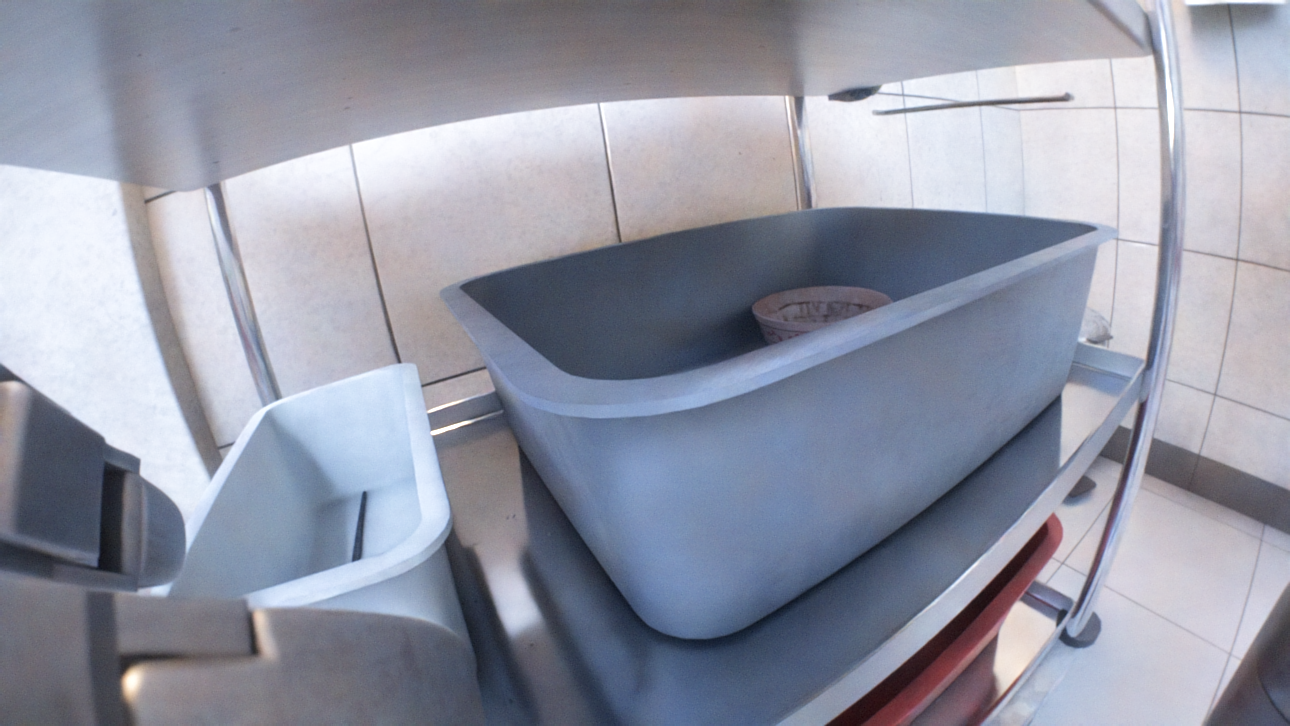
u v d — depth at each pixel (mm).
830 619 234
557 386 170
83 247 340
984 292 207
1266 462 590
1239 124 516
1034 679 421
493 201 586
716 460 181
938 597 201
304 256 508
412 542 181
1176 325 777
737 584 217
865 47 354
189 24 114
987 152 969
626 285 541
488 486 412
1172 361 801
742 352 606
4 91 75
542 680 225
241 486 269
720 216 719
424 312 584
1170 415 823
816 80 512
